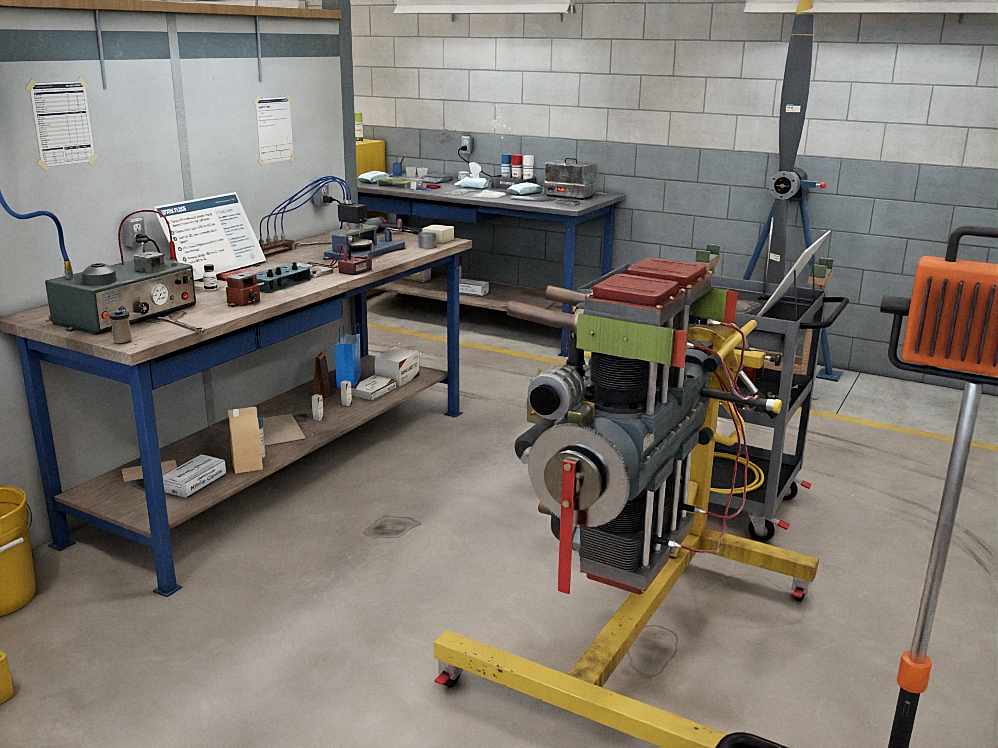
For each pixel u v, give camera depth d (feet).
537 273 20.457
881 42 15.685
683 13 17.210
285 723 8.341
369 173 19.982
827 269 15.366
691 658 9.300
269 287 11.245
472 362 17.766
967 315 4.098
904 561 11.097
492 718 8.441
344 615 9.922
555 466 7.153
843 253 17.026
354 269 12.136
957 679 9.029
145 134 11.430
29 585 10.028
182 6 11.481
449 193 18.652
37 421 10.545
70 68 10.379
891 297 4.318
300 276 11.954
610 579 8.174
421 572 10.745
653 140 18.224
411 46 20.376
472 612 10.006
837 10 14.801
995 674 9.106
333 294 11.641
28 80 9.971
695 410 8.406
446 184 19.894
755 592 10.435
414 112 20.842
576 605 10.154
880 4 14.543
